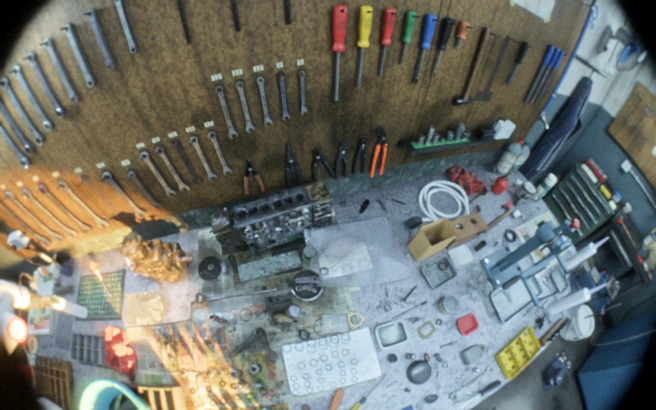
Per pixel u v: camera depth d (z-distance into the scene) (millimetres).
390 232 937
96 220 621
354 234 929
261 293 773
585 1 342
